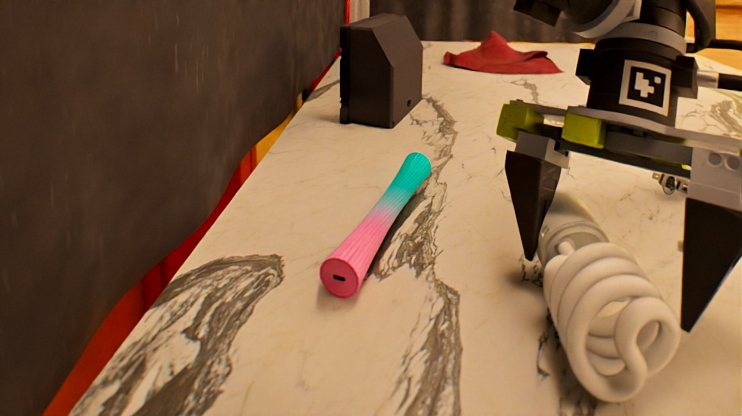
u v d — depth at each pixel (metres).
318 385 0.197
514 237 0.306
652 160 0.259
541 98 0.614
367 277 0.263
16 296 0.166
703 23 0.243
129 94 0.240
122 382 0.196
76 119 0.198
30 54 0.168
